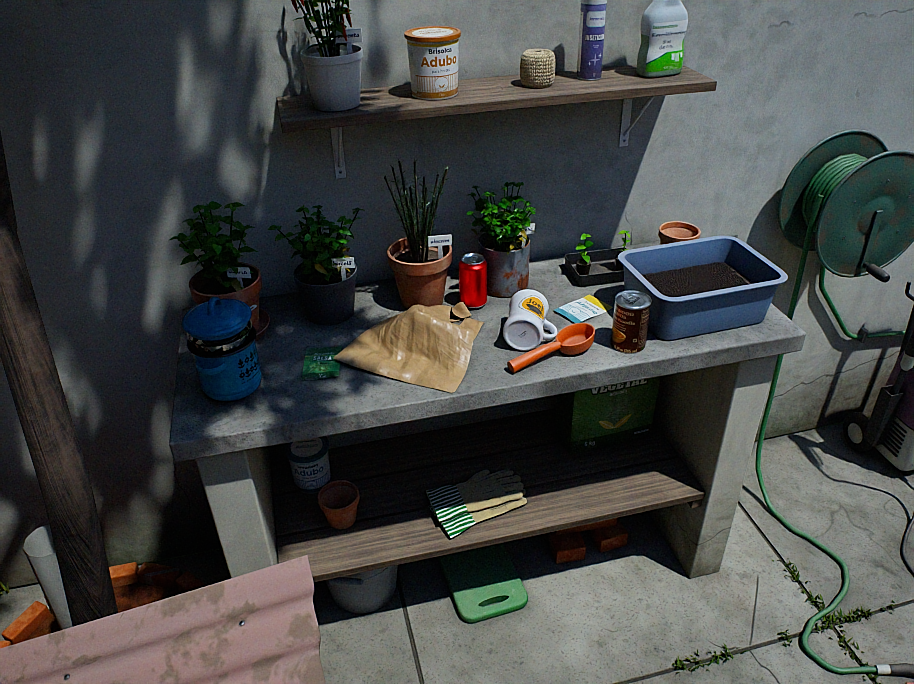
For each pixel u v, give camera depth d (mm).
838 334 2436
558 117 1793
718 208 2049
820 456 2542
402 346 1608
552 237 1970
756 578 2129
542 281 1877
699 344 1628
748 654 1929
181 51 1514
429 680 1897
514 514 1913
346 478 2036
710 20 1752
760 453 2355
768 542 2245
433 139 1747
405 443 2149
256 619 1213
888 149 2081
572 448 2075
